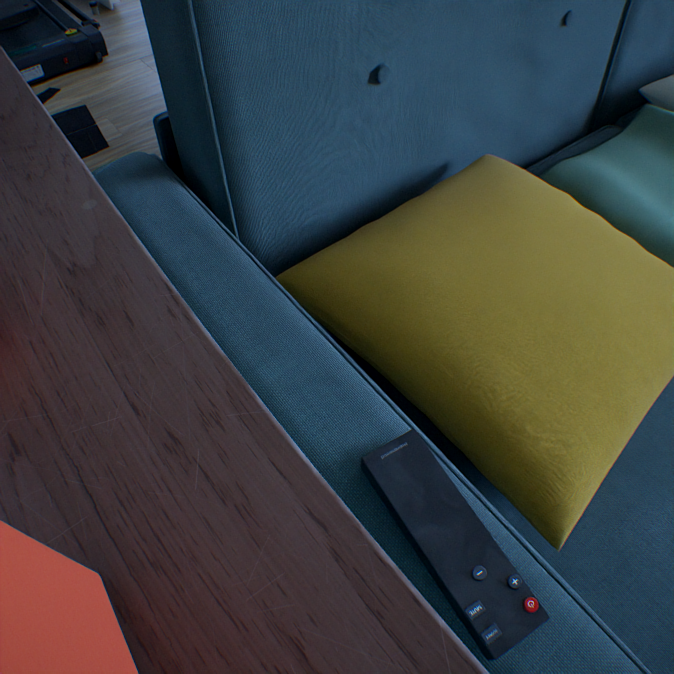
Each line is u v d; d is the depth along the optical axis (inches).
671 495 19.61
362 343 21.27
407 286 21.27
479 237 22.58
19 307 9.61
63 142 13.21
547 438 17.42
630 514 19.32
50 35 83.33
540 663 11.03
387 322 20.72
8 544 4.20
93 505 7.28
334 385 15.89
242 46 18.30
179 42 17.77
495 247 22.10
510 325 19.65
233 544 7.01
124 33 89.44
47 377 8.64
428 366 19.53
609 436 17.68
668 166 31.97
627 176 30.59
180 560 6.85
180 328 9.32
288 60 19.85
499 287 20.70
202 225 20.31
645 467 20.43
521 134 34.47
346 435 14.87
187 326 9.35
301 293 22.85
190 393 8.50
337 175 25.44
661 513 19.18
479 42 26.25
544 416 17.77
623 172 30.89
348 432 14.93
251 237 25.08
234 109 20.06
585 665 10.95
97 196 11.69
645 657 16.38
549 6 27.50
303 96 21.49
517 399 18.16
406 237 22.97
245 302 17.86
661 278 22.05
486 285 20.81
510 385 18.48
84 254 10.50
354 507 13.66
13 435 7.93
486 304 20.27
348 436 14.85
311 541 7.06
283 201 24.39
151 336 9.21
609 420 17.84
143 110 70.58
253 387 15.97
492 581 11.63
